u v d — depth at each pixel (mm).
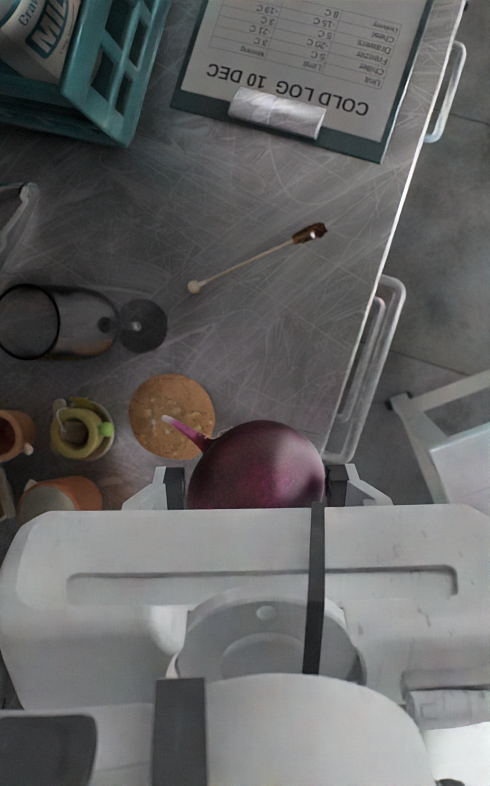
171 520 224
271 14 516
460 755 1438
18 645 165
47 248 580
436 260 1326
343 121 516
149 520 224
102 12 420
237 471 263
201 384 568
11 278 590
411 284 1341
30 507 522
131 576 198
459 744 1435
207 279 549
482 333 1326
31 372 597
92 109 456
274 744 116
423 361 1356
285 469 265
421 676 174
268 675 132
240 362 560
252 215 544
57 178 571
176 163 550
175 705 124
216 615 172
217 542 213
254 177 540
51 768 120
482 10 1250
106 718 130
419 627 176
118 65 474
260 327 553
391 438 1384
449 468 710
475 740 1427
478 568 200
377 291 1355
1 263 580
